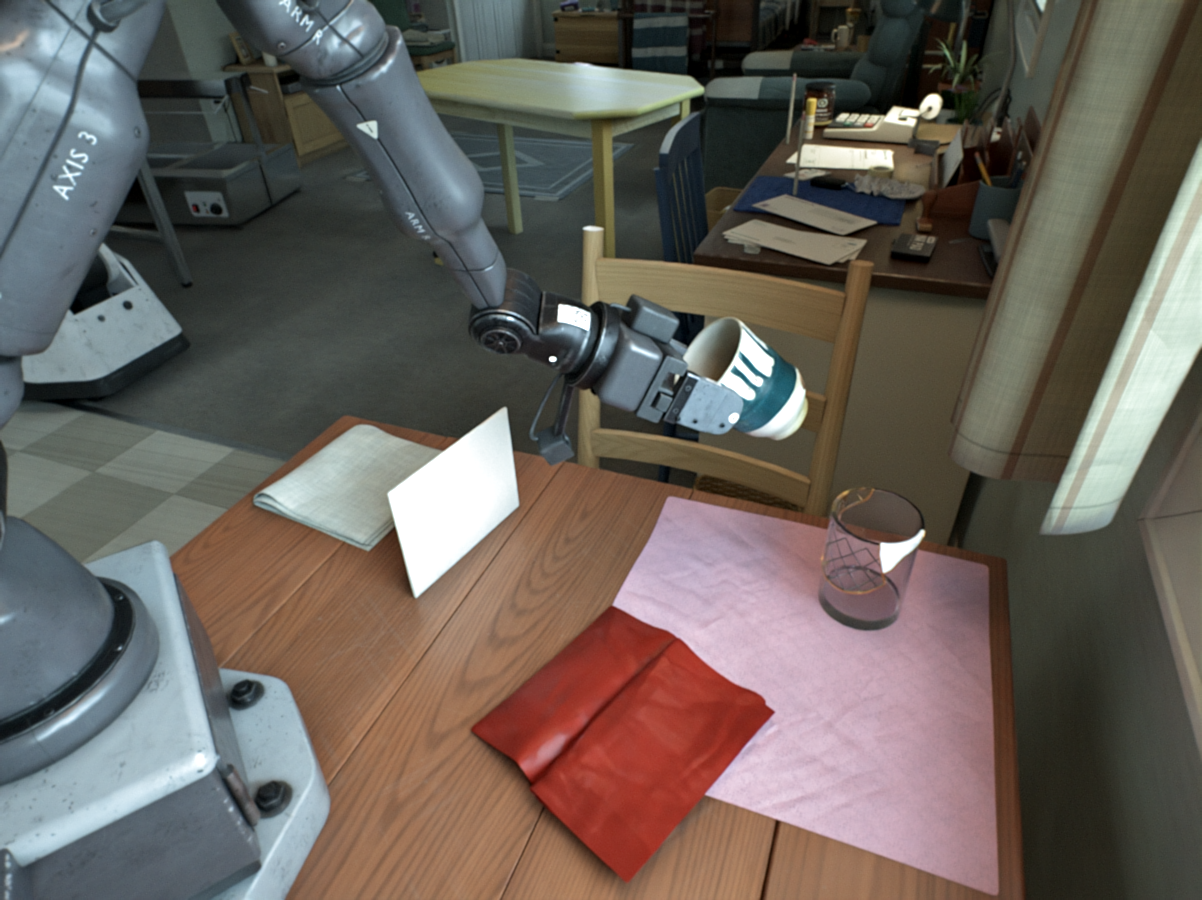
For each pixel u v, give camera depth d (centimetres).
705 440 166.3
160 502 204.2
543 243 355.9
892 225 148.9
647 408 56.7
